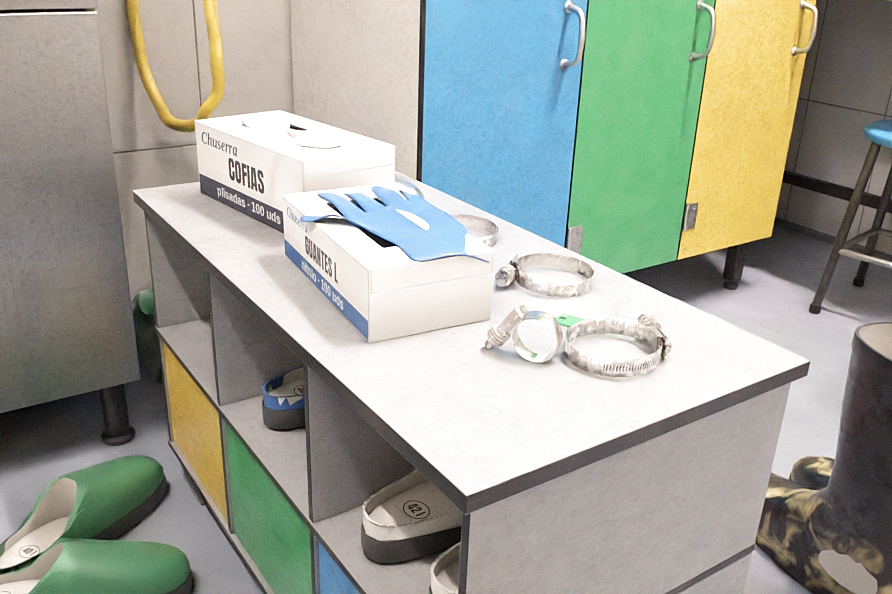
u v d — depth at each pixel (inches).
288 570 37.04
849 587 42.33
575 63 58.15
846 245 78.10
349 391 26.29
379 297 28.76
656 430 25.30
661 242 72.26
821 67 96.19
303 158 36.90
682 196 71.73
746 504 30.91
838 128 95.93
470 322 31.03
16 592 40.87
